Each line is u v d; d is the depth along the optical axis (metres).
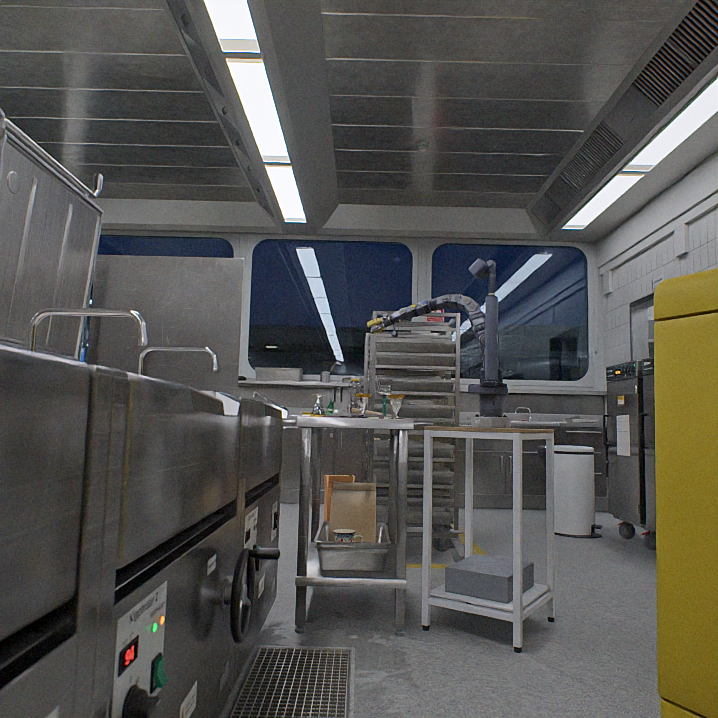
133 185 6.335
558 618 2.638
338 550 2.495
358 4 3.510
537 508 6.118
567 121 4.787
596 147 4.984
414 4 3.498
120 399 0.768
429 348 3.783
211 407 1.107
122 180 6.212
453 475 3.709
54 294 2.145
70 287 2.255
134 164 5.811
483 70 4.131
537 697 1.860
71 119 4.958
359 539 2.786
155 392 0.899
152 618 0.910
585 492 4.652
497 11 3.539
